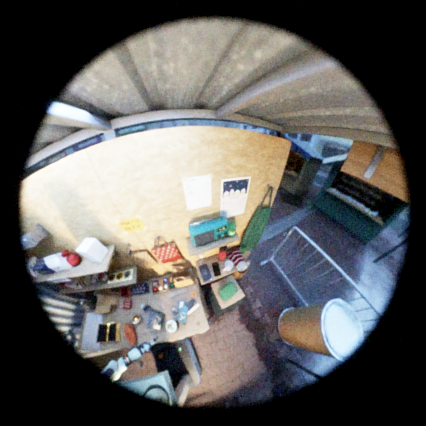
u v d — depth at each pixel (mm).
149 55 66
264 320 1050
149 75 113
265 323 1013
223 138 394
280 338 806
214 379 490
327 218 2858
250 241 1108
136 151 297
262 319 1066
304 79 74
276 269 1705
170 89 170
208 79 153
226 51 75
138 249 568
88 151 208
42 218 185
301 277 1488
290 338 669
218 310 1219
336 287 1139
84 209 302
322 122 279
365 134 151
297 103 195
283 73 87
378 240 1631
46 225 209
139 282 826
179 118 336
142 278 843
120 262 594
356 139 193
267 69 99
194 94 214
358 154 215
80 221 315
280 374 441
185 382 346
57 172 169
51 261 214
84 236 362
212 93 235
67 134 155
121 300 643
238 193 626
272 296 1323
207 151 408
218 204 624
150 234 559
